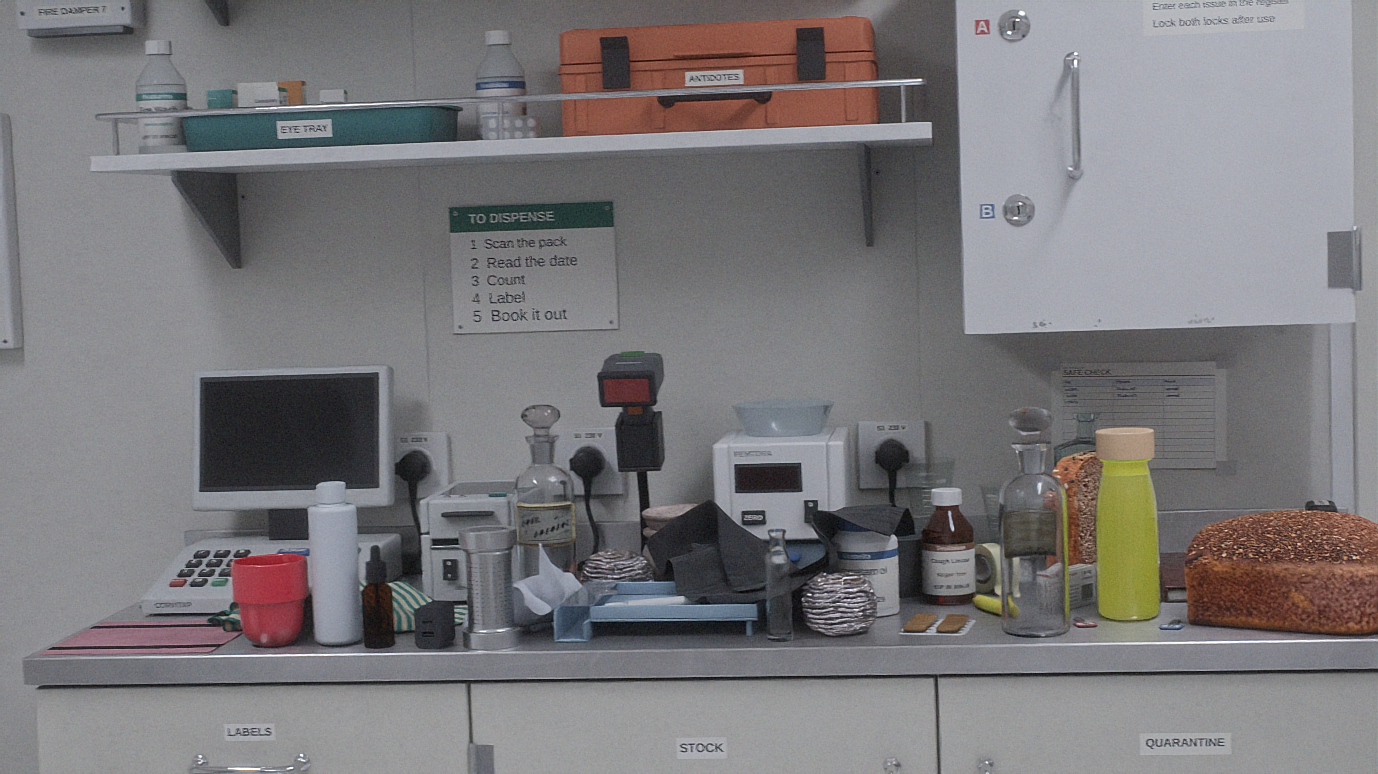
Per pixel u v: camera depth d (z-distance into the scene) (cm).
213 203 268.4
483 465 277.2
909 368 270.2
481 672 224.7
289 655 226.9
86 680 229.6
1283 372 265.1
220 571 257.6
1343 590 215.1
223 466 269.8
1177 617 229.2
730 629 231.6
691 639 226.9
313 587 230.1
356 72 275.0
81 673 229.6
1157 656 216.8
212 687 229.3
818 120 249.5
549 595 237.0
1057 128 238.7
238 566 229.2
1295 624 218.2
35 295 282.1
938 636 223.7
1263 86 235.9
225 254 273.6
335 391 269.0
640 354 259.1
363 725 227.7
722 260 271.7
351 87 275.2
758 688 222.7
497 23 272.5
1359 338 262.6
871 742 221.8
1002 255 240.5
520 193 273.9
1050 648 217.9
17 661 286.3
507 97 245.8
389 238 276.2
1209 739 217.9
